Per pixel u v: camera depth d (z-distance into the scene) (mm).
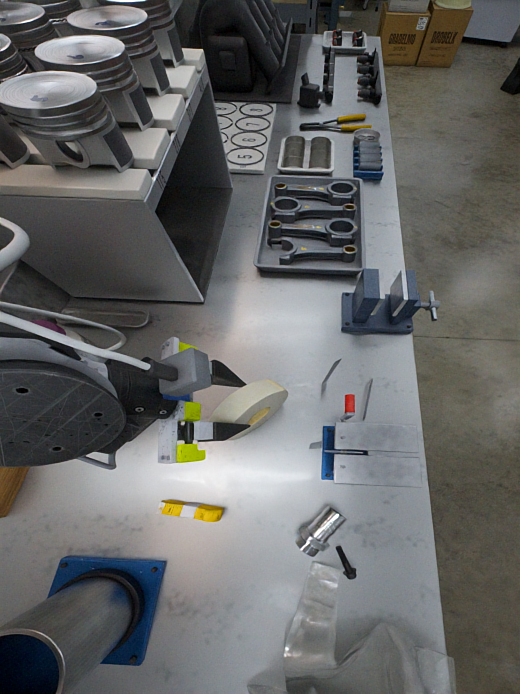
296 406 389
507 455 1266
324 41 819
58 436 93
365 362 417
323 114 690
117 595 271
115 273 385
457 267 1715
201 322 442
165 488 345
